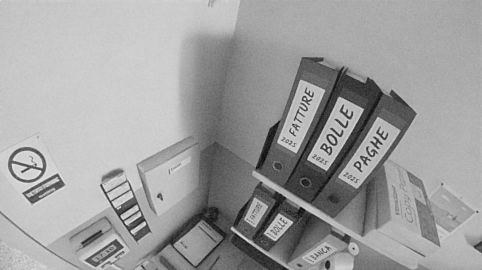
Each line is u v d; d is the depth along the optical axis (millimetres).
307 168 382
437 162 359
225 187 1136
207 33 565
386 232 288
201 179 1086
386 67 398
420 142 392
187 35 505
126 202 575
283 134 388
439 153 349
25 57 171
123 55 375
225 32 631
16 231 211
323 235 444
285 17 525
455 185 315
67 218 390
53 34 204
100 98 376
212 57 651
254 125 799
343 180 335
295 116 354
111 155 480
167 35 449
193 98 685
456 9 171
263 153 457
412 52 325
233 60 728
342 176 334
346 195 342
